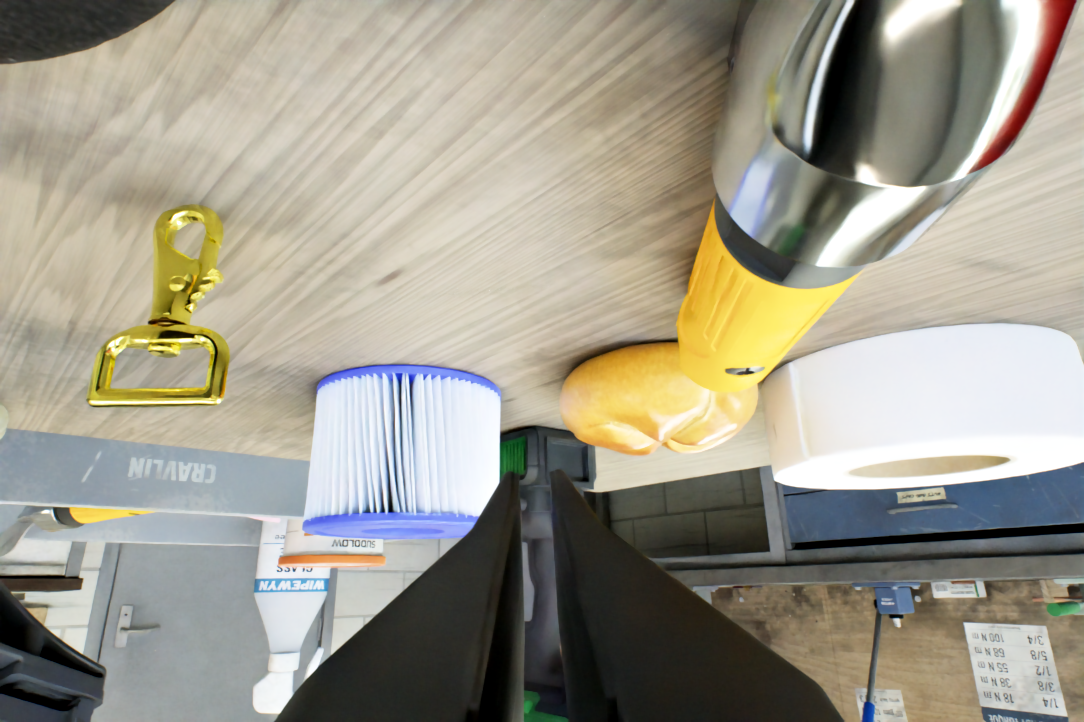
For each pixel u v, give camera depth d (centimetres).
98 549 261.7
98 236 22.5
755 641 7.7
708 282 18.7
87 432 48.7
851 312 29.9
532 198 20.8
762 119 11.1
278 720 6.9
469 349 33.6
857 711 223.3
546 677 44.4
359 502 33.0
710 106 17.0
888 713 216.3
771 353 21.5
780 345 20.7
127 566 267.5
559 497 12.2
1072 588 189.4
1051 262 25.6
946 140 10.0
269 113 17.0
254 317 29.3
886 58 9.4
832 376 33.7
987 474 39.5
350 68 15.6
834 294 16.7
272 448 55.0
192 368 35.6
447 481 34.7
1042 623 192.6
